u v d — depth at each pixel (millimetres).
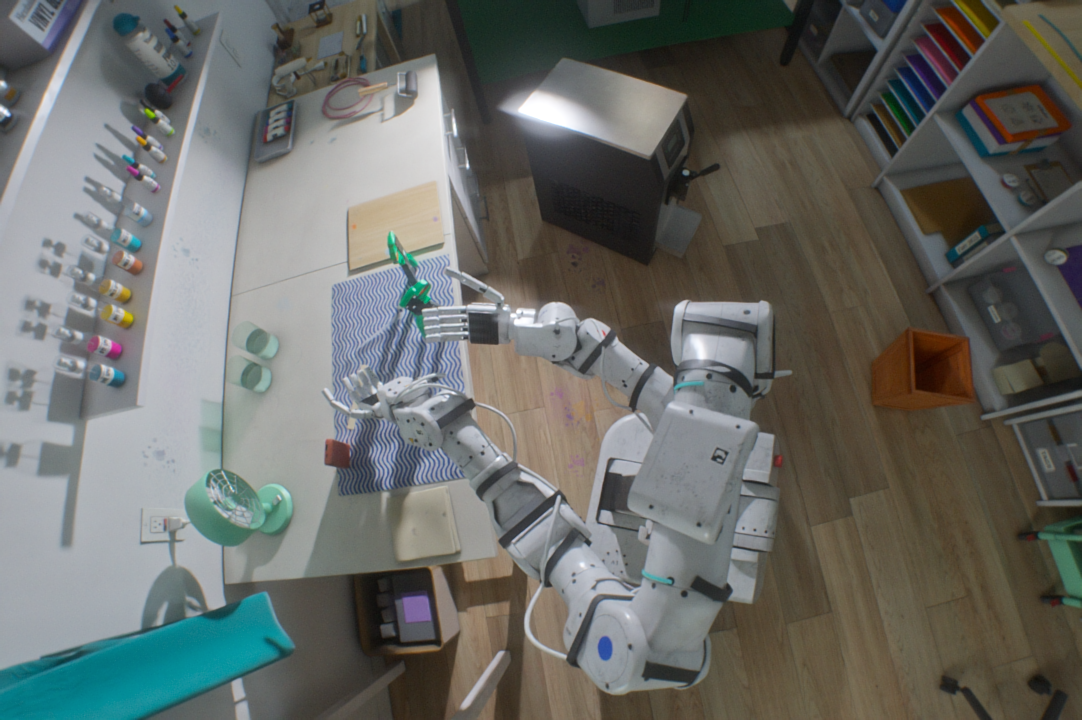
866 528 1519
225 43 1327
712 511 397
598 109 1405
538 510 738
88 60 827
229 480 920
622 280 1951
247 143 1410
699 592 475
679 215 1845
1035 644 1301
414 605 1518
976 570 1410
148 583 785
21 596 566
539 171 1716
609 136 1363
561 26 2197
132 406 714
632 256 1929
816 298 1815
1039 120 1290
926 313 1728
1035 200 1305
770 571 1527
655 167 1378
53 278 715
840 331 1759
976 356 1553
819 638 1429
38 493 626
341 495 1002
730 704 1405
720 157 2089
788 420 1683
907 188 1812
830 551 1515
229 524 797
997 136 1328
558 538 714
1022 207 1323
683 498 418
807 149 2048
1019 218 1313
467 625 1606
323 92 1451
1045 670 1271
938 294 1717
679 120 1406
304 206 1287
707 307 634
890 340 1717
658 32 2101
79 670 549
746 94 2198
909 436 1594
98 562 698
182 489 930
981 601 1376
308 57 1600
